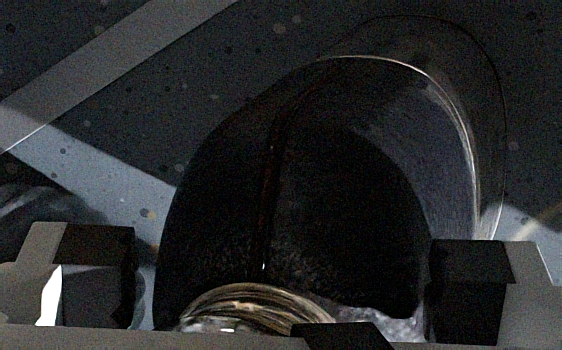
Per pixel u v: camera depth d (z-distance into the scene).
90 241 0.183
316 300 0.189
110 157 0.320
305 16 0.289
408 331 0.194
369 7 0.283
